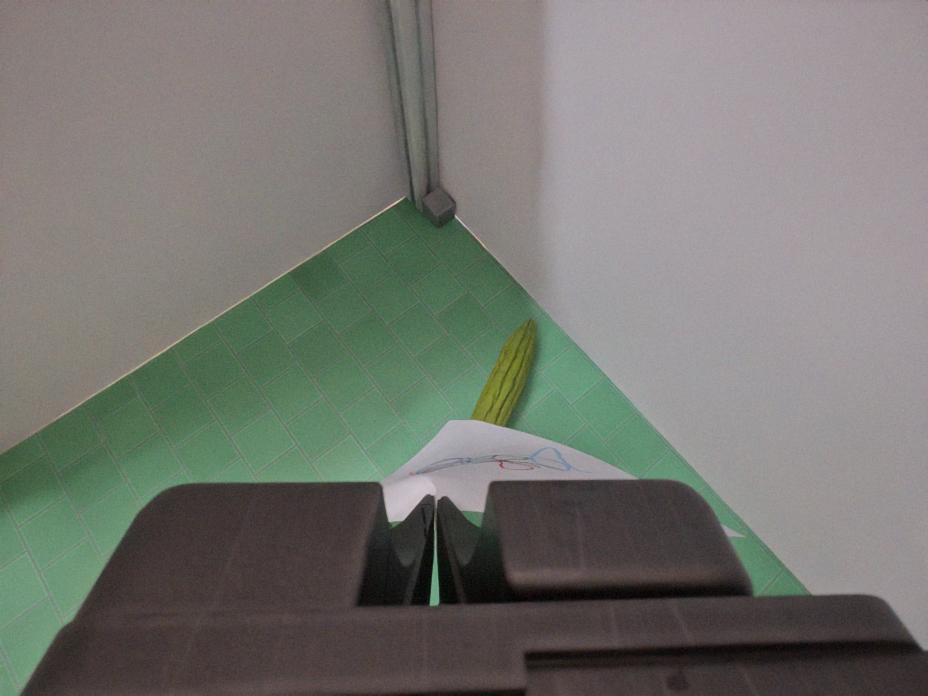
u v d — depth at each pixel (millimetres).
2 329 361
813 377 282
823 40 180
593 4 248
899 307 217
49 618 413
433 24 370
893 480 281
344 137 439
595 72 274
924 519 280
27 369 404
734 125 227
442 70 399
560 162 349
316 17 338
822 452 314
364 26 367
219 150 367
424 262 544
